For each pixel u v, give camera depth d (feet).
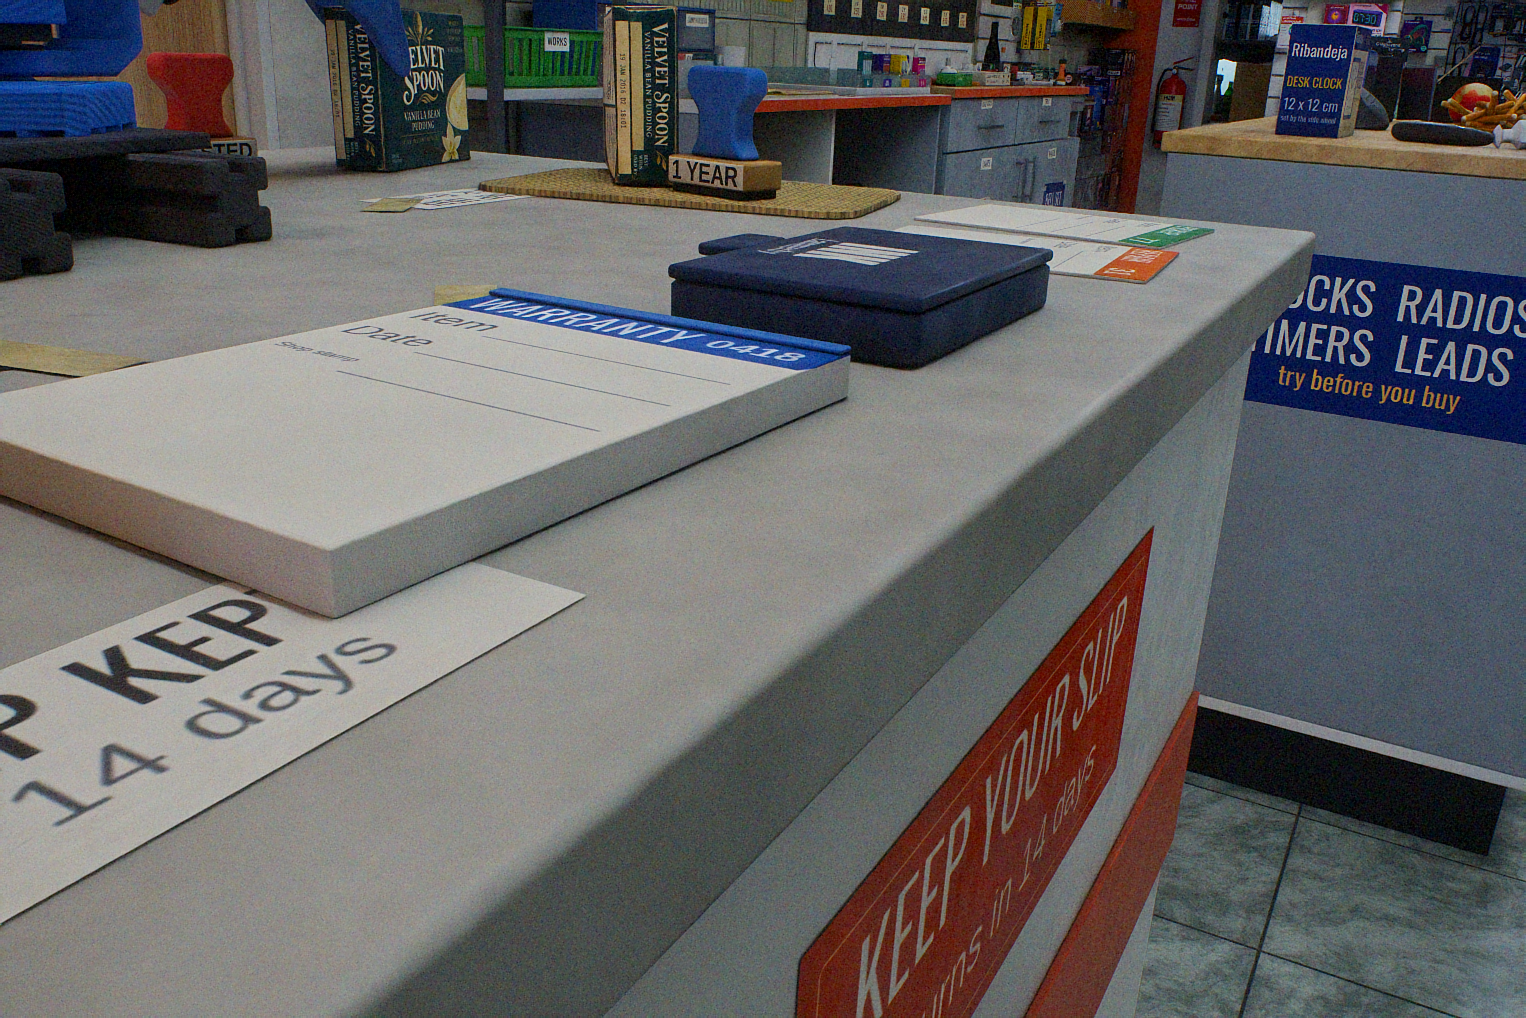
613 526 0.674
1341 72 5.380
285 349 0.868
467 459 0.657
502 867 0.394
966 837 1.109
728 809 0.517
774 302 1.075
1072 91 17.052
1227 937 4.989
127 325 1.079
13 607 0.552
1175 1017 4.556
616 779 0.445
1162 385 1.150
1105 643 1.492
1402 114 7.930
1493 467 5.066
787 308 1.071
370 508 0.584
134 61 7.555
